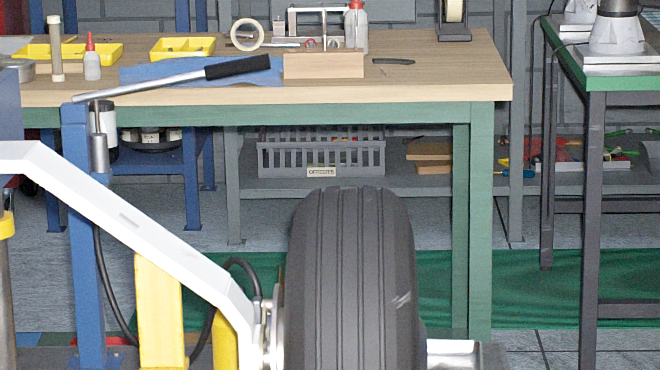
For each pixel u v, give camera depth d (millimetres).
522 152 4118
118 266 4065
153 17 4721
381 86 2307
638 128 4785
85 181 1694
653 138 4665
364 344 1518
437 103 2347
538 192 4156
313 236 1592
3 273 1885
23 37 2819
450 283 3851
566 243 4180
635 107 4763
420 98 2313
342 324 1525
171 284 1708
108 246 4244
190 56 2499
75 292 2205
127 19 4726
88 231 2174
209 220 4476
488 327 2459
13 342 1921
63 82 2386
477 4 4675
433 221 4416
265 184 4229
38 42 2767
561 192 4154
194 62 2465
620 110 4767
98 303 2210
